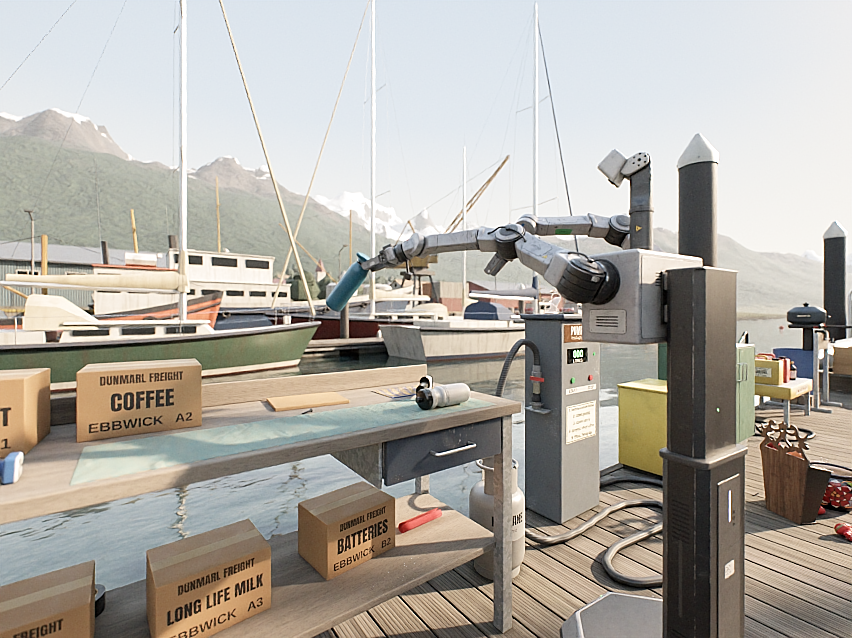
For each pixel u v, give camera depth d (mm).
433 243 1370
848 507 2367
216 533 1231
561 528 2207
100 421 1047
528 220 1417
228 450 963
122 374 1073
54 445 1003
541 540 2015
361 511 1370
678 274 981
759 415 4676
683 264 1112
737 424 3309
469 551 1442
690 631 946
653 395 2865
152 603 1033
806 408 4674
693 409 953
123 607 1166
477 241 1306
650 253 1029
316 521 1331
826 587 1730
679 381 979
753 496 2594
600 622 1206
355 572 1325
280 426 1170
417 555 1418
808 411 4660
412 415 1297
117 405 1067
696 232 4911
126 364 1184
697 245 4906
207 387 1417
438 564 1367
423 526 1612
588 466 2396
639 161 1133
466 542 1499
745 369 3423
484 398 1565
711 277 961
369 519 1391
